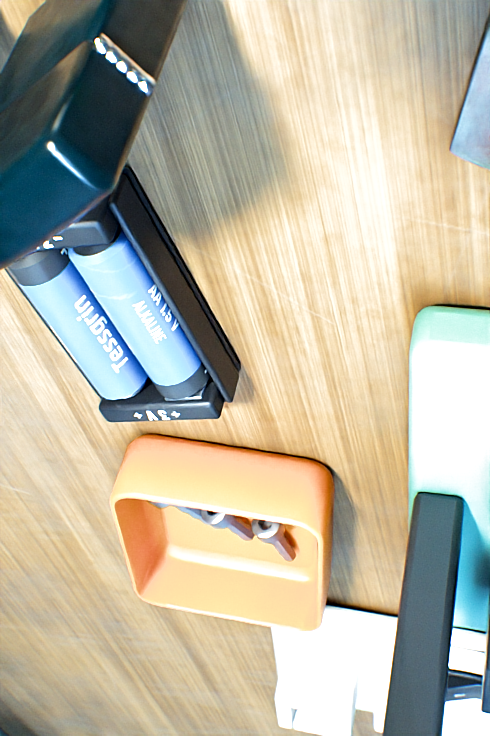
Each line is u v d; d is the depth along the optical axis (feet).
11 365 0.984
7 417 1.059
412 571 0.843
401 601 0.833
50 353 0.956
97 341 0.835
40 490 1.166
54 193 0.512
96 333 0.831
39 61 0.581
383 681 1.230
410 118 0.670
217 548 1.165
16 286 0.889
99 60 0.528
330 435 0.964
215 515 1.049
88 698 1.671
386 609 1.214
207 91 0.686
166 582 1.169
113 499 0.992
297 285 0.813
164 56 0.563
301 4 0.624
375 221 0.744
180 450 1.002
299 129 0.694
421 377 0.771
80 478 1.127
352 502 1.047
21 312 0.916
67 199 0.514
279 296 0.828
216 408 0.873
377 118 0.675
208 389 0.875
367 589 1.186
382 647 1.231
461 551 0.952
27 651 1.565
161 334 0.812
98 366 0.853
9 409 1.046
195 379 0.854
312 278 0.803
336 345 0.860
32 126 0.515
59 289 0.792
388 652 1.238
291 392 0.924
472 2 0.601
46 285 0.787
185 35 0.657
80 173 0.503
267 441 0.994
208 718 1.627
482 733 1.301
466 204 0.715
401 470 0.984
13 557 1.319
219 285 0.833
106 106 0.521
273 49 0.651
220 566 1.176
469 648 1.183
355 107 0.672
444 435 0.820
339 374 0.890
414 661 0.801
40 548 1.283
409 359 0.777
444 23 0.614
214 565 1.177
